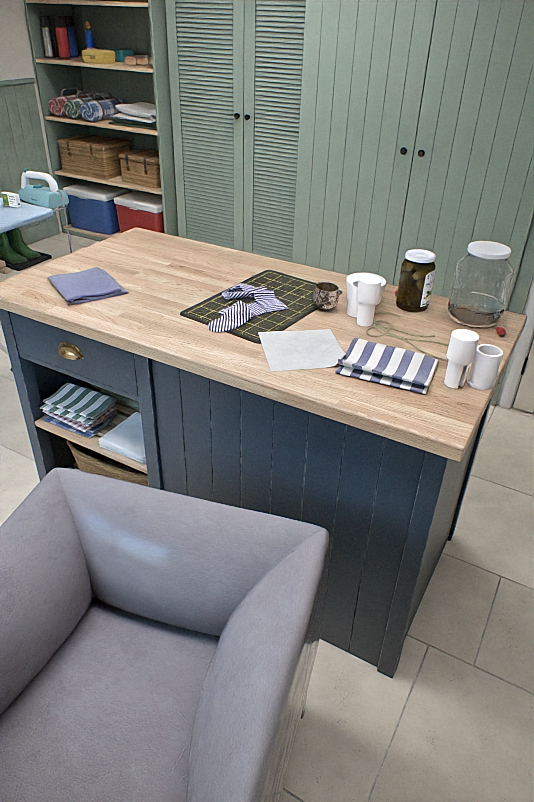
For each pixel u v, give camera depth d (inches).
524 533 90.28
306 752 63.24
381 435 52.46
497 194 115.90
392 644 67.22
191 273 78.56
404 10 108.95
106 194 184.69
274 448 62.30
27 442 105.82
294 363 59.60
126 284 75.09
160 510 53.00
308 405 54.99
